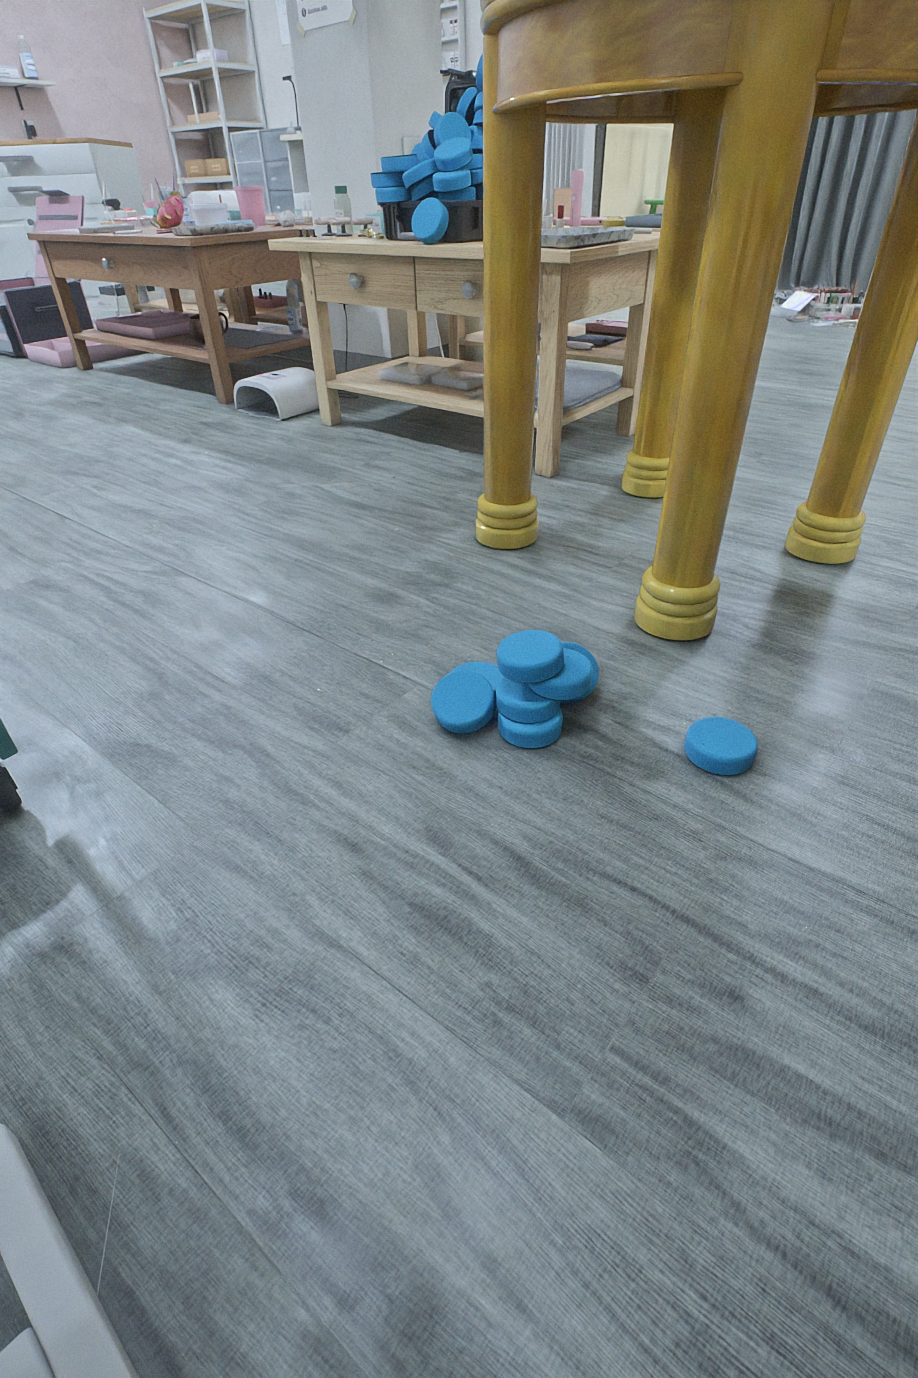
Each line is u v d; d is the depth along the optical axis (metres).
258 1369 0.402
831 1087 0.521
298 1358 0.406
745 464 1.639
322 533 1.368
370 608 1.123
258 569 1.246
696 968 0.603
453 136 1.458
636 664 0.979
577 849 0.712
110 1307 0.426
